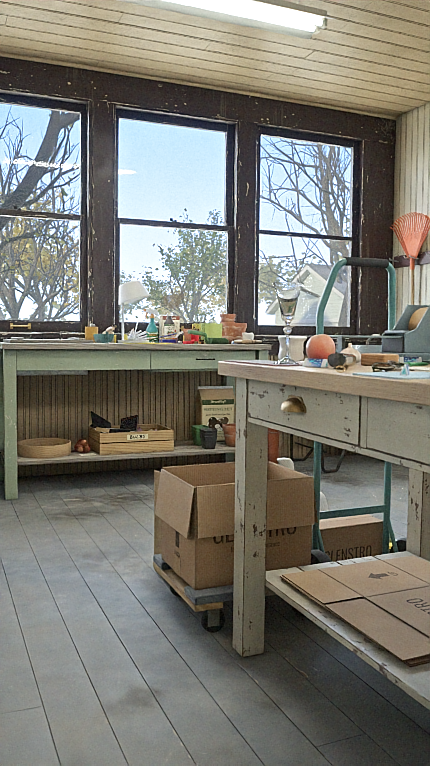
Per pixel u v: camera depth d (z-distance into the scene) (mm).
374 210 5140
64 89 4189
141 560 2702
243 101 4660
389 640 1484
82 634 2023
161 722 1563
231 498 2035
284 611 2213
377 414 1298
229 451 4206
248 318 4790
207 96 4556
